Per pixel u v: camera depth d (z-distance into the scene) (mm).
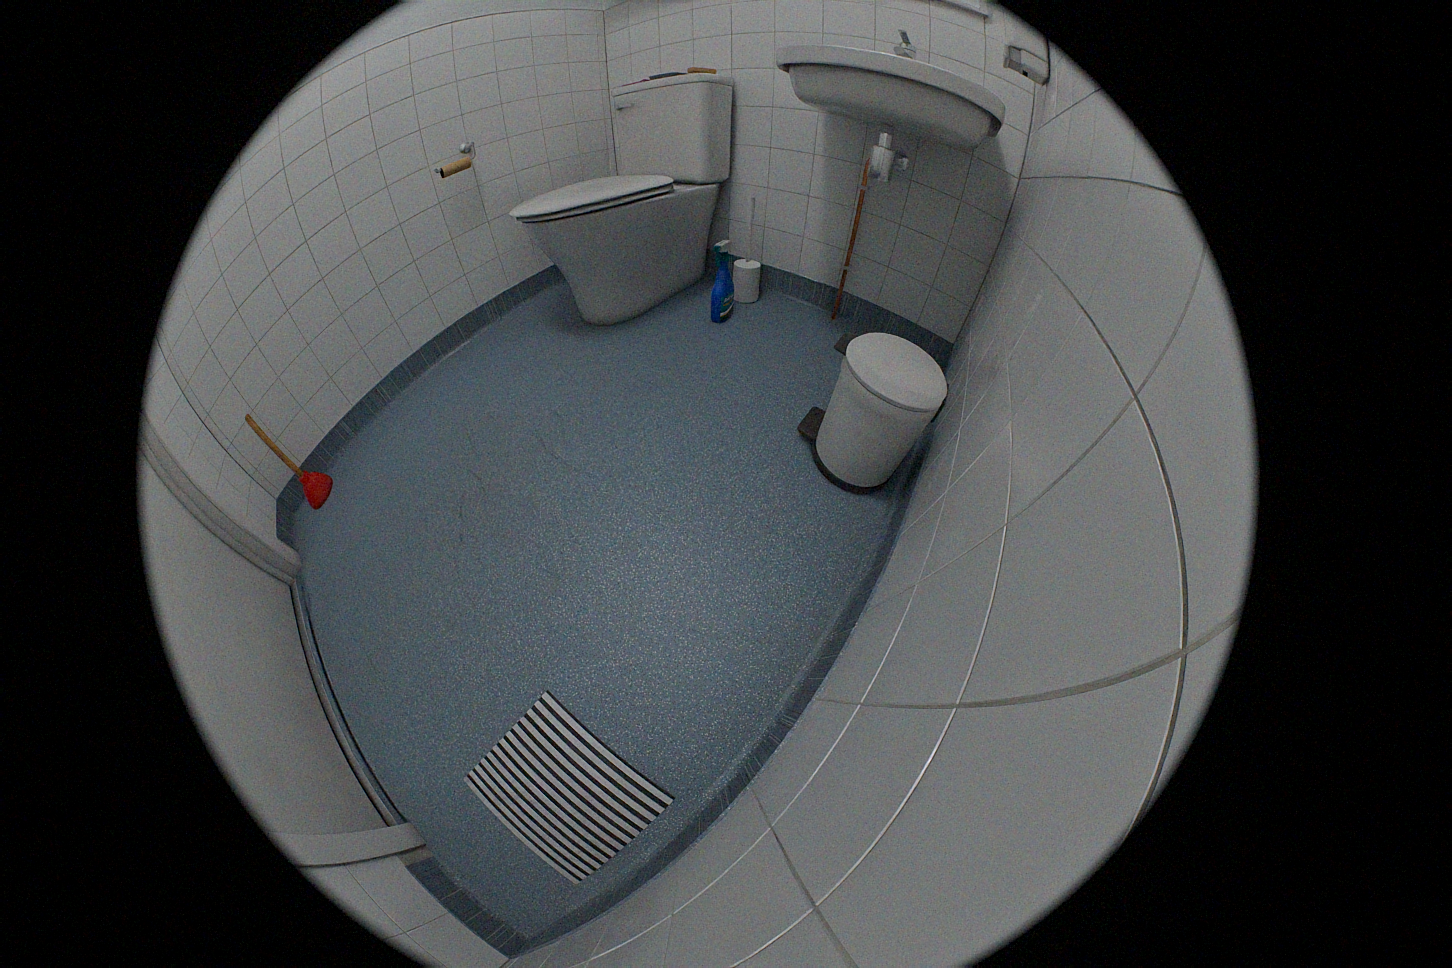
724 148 764
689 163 784
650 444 764
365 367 759
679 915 127
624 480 712
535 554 619
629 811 363
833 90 323
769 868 138
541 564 608
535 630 537
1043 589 121
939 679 174
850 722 252
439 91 332
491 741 412
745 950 55
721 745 434
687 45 491
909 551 422
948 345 871
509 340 1048
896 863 69
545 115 684
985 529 234
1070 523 119
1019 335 302
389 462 760
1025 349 272
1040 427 196
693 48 499
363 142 276
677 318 1063
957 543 280
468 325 1041
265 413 448
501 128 614
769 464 729
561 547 628
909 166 552
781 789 252
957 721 125
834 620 541
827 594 570
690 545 631
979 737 99
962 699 136
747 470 722
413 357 910
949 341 862
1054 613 101
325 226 368
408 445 793
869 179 658
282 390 489
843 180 707
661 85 566
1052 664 83
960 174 471
